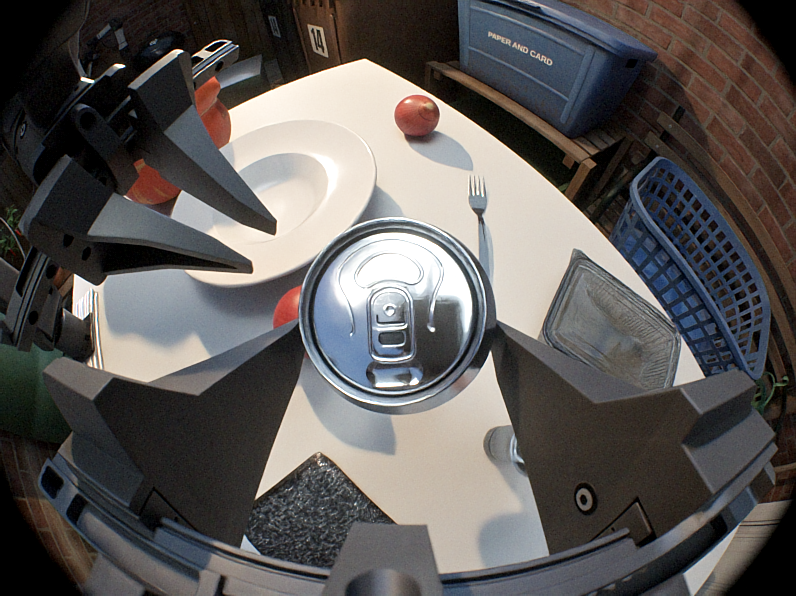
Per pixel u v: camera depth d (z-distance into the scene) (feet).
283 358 0.277
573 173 3.483
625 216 1.796
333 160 1.181
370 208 1.259
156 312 1.033
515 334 0.289
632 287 1.110
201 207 1.081
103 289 1.076
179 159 0.267
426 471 0.823
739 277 1.590
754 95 0.783
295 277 1.112
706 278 1.983
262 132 1.245
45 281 0.167
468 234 1.205
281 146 1.242
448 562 0.675
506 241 1.194
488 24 2.027
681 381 0.905
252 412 0.221
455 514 0.756
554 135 2.298
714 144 1.611
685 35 1.106
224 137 1.273
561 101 2.081
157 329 0.999
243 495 0.192
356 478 0.809
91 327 0.894
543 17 1.507
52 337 0.625
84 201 0.166
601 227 2.536
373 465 0.830
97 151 0.186
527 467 0.233
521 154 4.074
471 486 0.798
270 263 0.934
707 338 1.356
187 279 1.105
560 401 0.196
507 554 0.676
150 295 1.068
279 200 1.250
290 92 1.778
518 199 1.302
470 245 1.181
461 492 0.790
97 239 0.190
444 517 0.752
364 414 0.902
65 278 2.131
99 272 0.264
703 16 0.726
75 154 0.169
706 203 1.715
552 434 0.202
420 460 0.839
